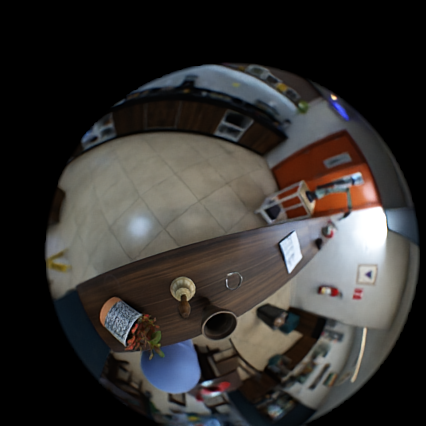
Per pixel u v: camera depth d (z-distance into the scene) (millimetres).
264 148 1645
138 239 966
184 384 237
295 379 1313
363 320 586
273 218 1685
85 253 479
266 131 1125
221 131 1276
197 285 327
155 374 203
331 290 1299
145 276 249
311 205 1126
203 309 330
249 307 424
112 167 569
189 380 278
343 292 1152
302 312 1914
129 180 810
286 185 1984
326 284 1512
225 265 375
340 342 1884
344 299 1102
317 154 1034
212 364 1318
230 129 1418
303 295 1980
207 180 1376
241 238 407
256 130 1152
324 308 1458
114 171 618
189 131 1086
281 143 1478
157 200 1063
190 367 364
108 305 120
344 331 2329
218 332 281
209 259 348
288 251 528
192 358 452
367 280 729
